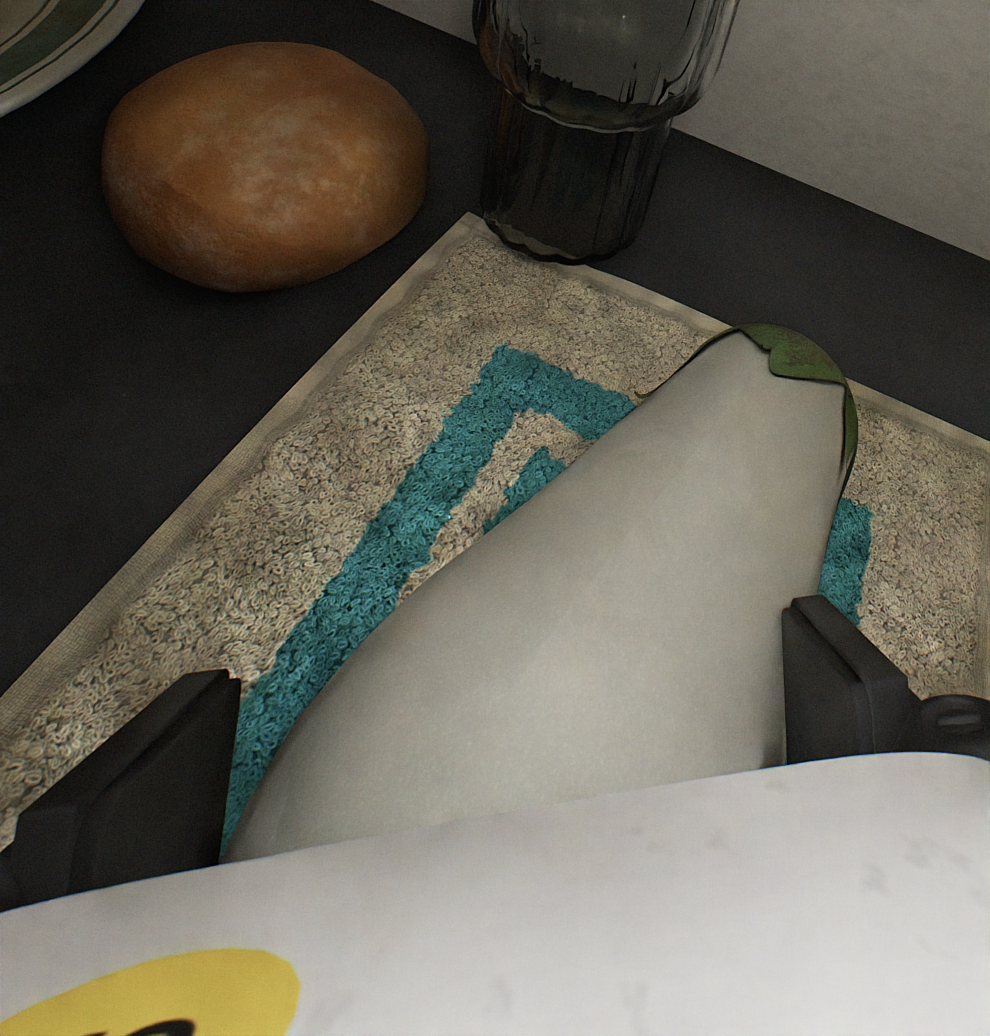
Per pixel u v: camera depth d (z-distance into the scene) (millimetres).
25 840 77
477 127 303
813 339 266
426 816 95
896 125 308
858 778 69
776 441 165
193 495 178
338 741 105
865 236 314
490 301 239
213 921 53
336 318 225
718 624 126
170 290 218
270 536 176
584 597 119
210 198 203
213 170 206
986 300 304
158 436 189
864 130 313
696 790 69
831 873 54
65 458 180
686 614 123
